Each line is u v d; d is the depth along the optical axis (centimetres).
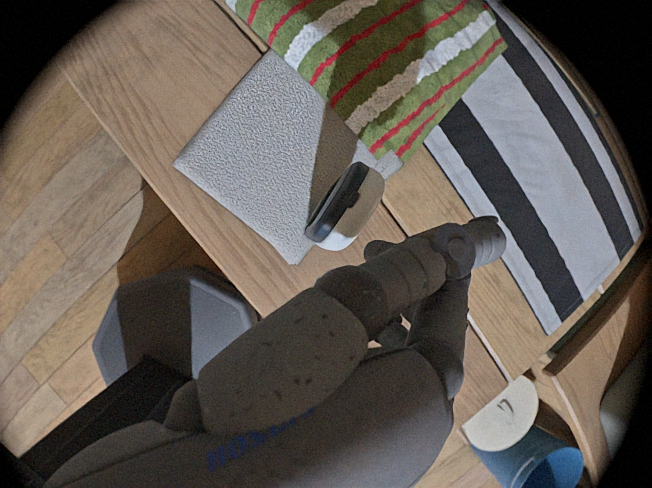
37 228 103.8
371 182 15.1
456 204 27.5
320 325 6.6
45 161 100.9
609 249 29.3
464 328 8.7
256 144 25.3
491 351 29.8
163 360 88.1
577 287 29.5
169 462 5.1
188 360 88.7
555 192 28.0
